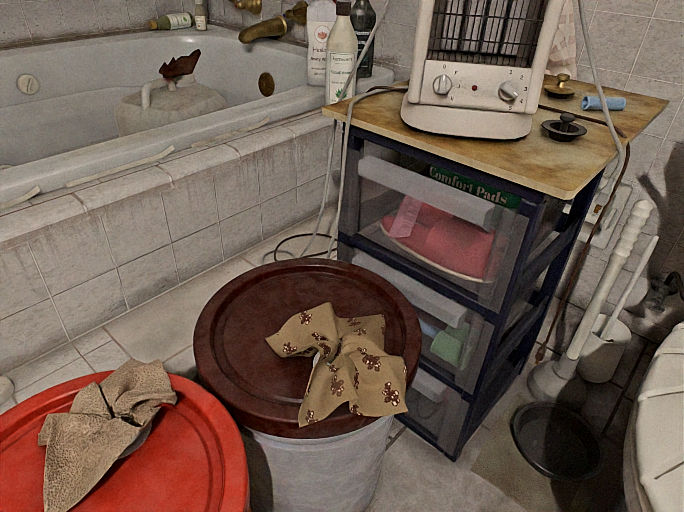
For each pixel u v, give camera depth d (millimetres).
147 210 814
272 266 761
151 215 824
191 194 871
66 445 469
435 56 608
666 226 1045
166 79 1235
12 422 513
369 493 778
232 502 451
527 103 597
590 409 1000
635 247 1109
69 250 738
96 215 747
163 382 562
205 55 1685
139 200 795
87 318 814
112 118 1560
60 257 732
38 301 736
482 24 600
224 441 503
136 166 837
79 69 1486
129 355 788
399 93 793
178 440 514
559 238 783
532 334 995
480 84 598
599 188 1155
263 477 663
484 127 610
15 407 528
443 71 601
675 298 1094
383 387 554
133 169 827
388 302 716
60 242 722
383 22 1320
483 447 917
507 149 608
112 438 467
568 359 969
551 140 640
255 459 640
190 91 1279
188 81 1290
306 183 1108
